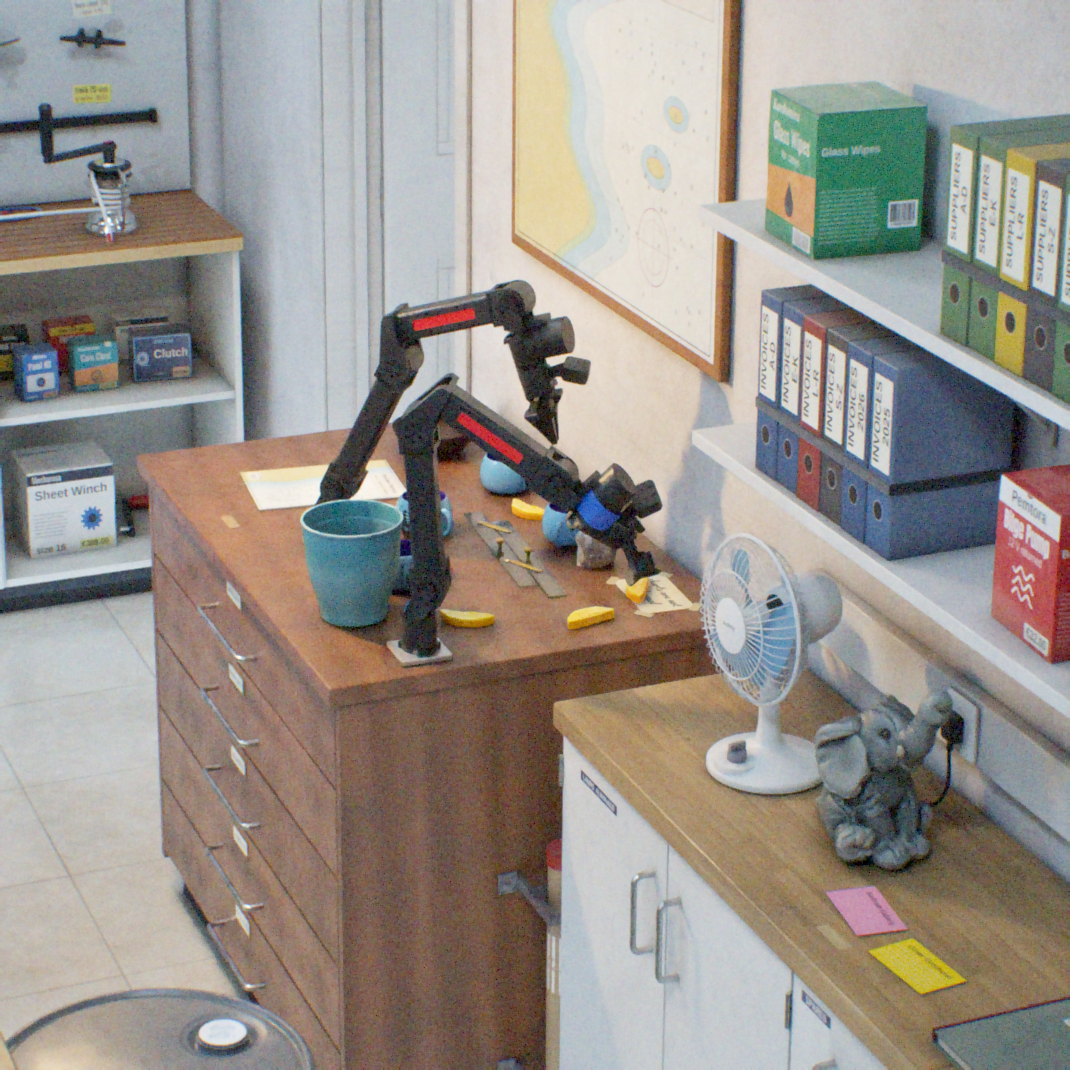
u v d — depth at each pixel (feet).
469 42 19.416
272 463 18.665
